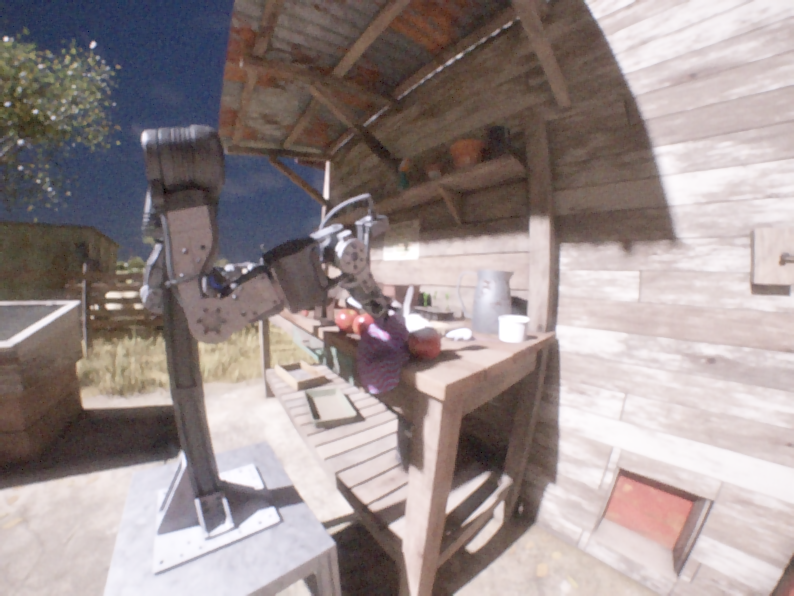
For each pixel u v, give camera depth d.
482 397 0.534
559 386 0.767
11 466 0.566
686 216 0.469
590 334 0.695
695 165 0.436
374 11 0.770
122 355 2.098
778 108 0.277
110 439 0.940
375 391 0.480
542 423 0.802
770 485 0.281
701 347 0.441
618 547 0.518
